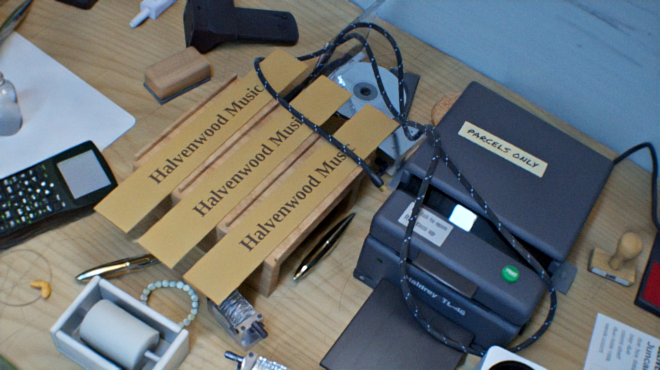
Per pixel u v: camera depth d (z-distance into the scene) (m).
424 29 1.140
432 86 1.083
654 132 1.024
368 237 0.826
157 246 0.783
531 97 1.112
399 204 0.804
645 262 0.963
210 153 0.857
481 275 0.770
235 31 1.037
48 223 0.856
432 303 0.832
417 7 1.118
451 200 0.893
